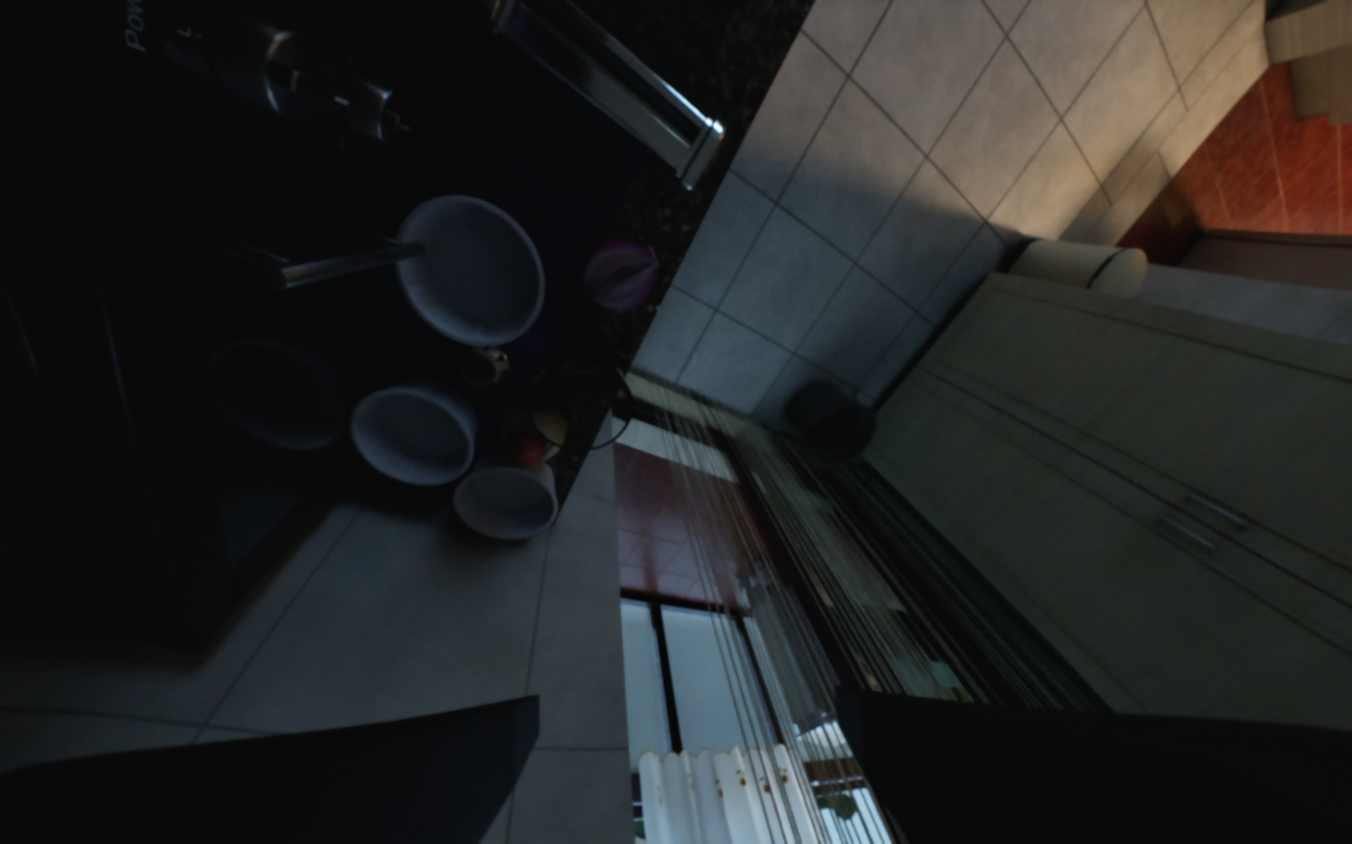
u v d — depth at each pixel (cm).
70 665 22.0
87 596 18.6
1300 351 64.5
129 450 14.9
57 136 9.3
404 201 31.7
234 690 26.1
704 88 31.1
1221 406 73.0
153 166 11.8
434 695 33.1
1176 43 104.8
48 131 9.2
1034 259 131.0
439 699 33.1
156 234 12.9
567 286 38.1
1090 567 85.6
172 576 19.3
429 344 38.9
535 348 41.1
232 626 29.1
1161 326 86.0
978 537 111.0
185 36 11.1
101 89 9.6
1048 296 113.3
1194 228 145.4
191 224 14.2
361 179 24.4
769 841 136.0
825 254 128.4
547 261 36.5
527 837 28.1
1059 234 137.6
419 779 5.4
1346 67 106.6
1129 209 136.0
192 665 25.8
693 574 217.6
